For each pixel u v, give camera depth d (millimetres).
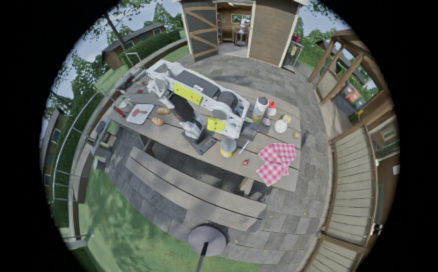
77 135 1298
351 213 392
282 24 843
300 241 829
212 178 1235
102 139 1171
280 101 685
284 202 1084
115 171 1281
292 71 2258
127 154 1386
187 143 581
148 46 2617
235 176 1233
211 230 959
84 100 1189
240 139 578
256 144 565
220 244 888
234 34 2931
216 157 548
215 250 856
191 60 2436
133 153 901
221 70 2049
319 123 1485
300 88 1872
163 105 705
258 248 889
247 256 853
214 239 910
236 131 279
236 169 524
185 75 196
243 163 519
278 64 2154
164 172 827
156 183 794
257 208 708
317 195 1049
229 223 678
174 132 611
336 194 828
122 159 1359
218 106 214
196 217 1078
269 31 1230
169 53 3183
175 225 1034
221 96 222
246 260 828
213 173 1255
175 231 1003
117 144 1478
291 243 845
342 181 788
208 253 840
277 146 556
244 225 666
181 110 331
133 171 833
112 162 1346
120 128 1617
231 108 219
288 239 880
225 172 1256
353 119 1414
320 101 1749
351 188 561
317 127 1450
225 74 1970
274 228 973
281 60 1960
